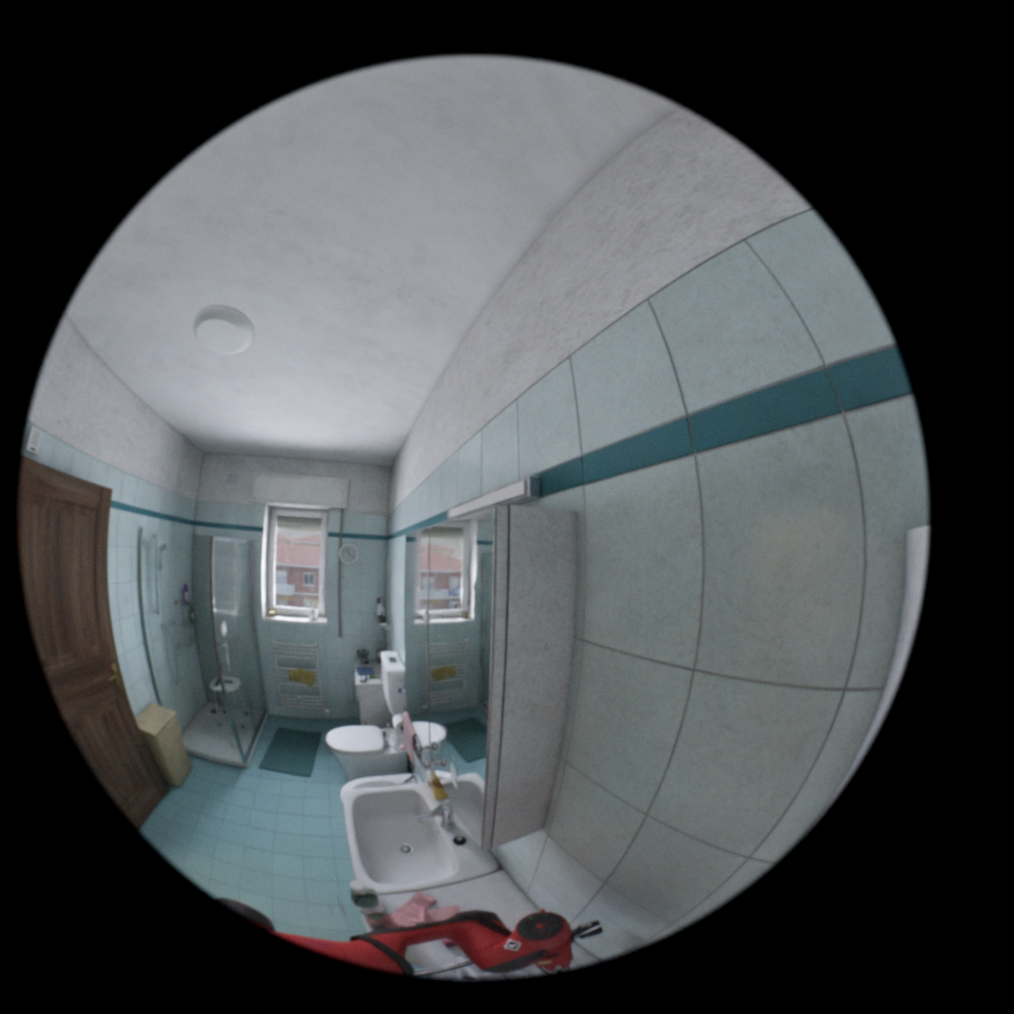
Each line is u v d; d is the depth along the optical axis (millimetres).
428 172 356
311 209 396
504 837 337
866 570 66
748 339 176
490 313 859
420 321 990
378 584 2836
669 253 242
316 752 1772
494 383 799
